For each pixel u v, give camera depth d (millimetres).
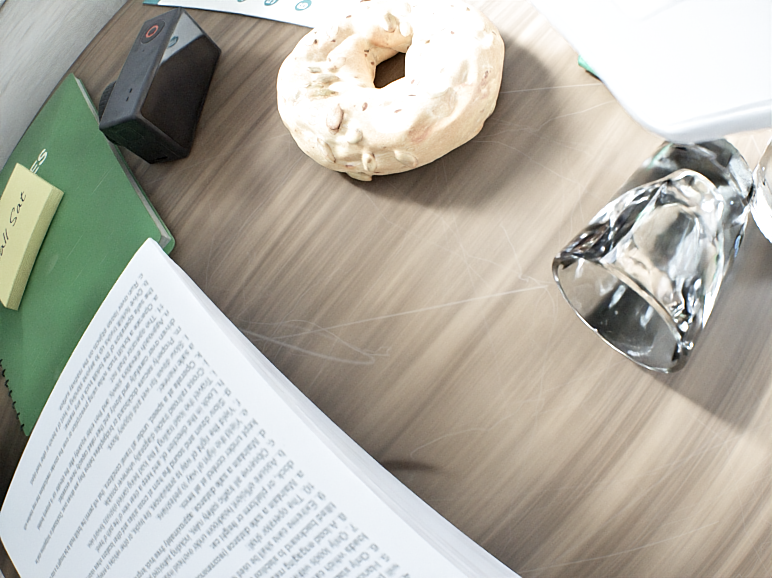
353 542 123
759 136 140
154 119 179
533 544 138
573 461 141
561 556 134
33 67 263
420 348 162
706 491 124
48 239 215
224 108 209
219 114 209
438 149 156
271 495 132
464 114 150
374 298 169
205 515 136
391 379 162
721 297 136
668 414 135
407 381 161
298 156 190
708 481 125
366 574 120
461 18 152
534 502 141
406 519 123
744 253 136
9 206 222
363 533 123
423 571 116
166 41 175
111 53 259
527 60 173
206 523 135
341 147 160
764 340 128
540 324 153
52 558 152
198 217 198
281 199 188
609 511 133
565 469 141
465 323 159
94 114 235
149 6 261
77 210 210
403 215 173
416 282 167
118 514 145
